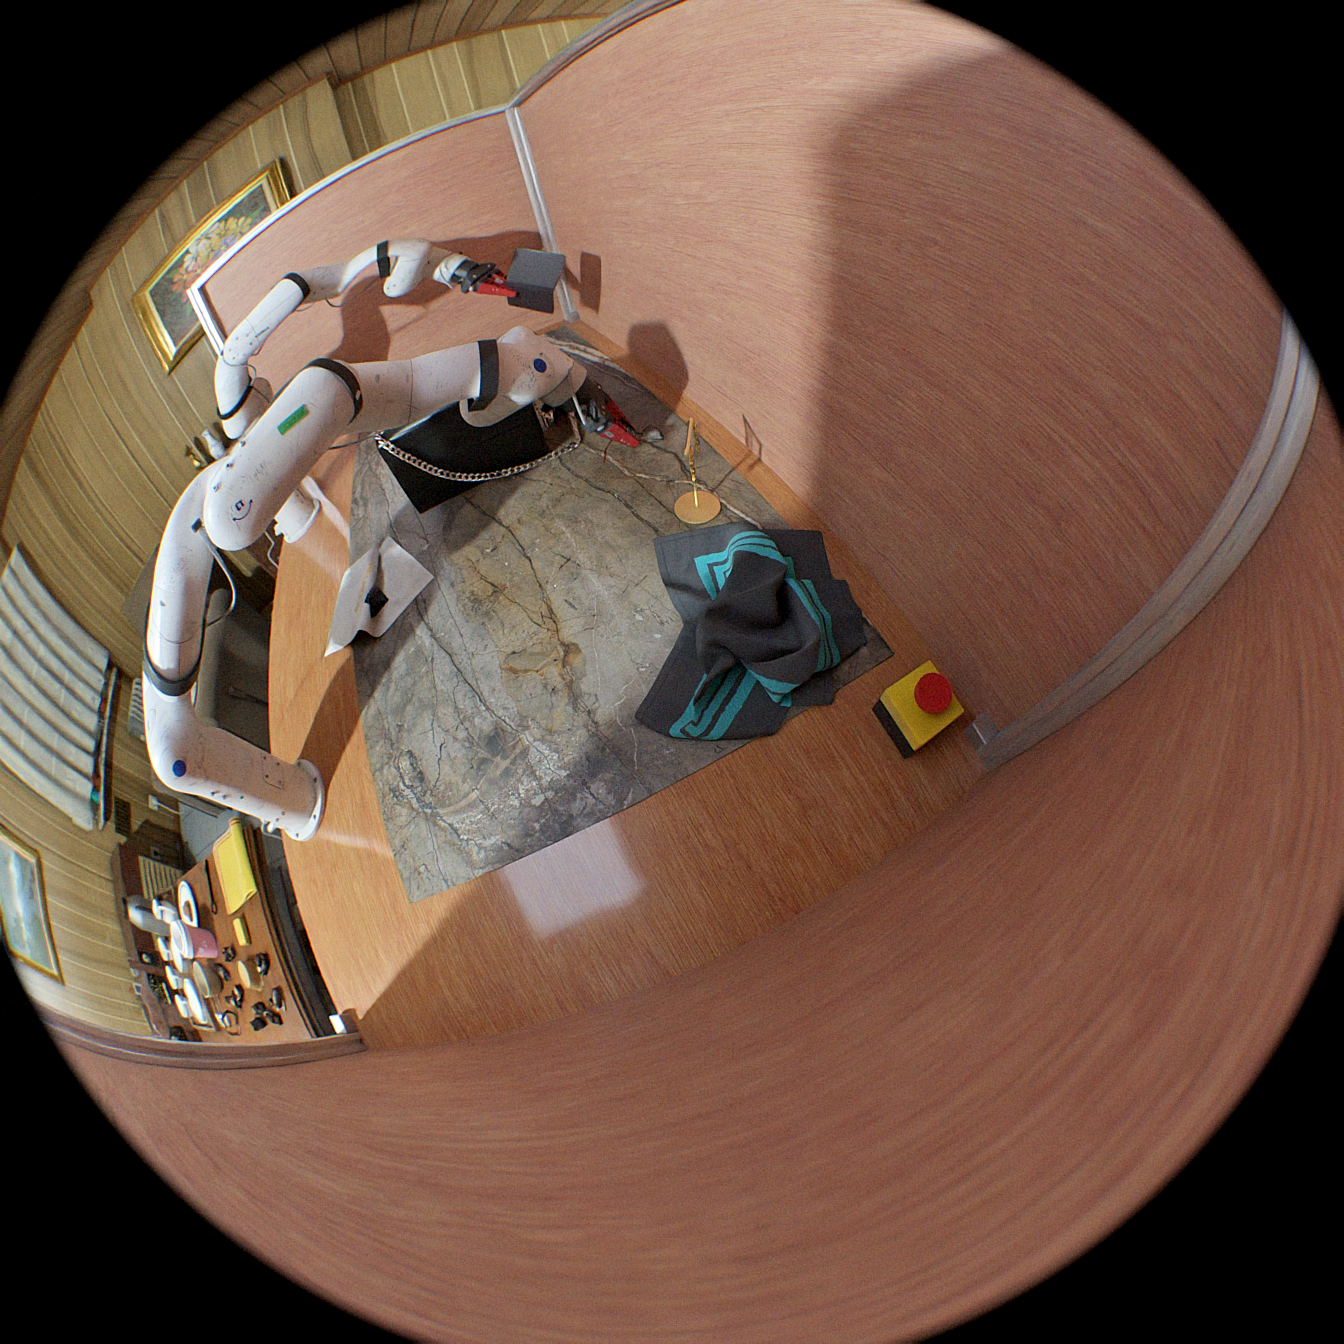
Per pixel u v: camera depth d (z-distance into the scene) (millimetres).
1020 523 286
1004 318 173
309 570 723
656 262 524
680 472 665
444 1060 257
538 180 556
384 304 706
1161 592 147
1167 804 61
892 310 267
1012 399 221
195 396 674
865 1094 62
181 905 517
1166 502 126
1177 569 133
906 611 521
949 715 417
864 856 423
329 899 452
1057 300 117
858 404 398
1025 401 210
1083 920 64
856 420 417
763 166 215
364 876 465
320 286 380
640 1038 207
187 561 231
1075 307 107
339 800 512
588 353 892
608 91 170
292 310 357
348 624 608
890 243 205
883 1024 95
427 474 650
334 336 689
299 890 457
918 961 126
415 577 644
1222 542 77
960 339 228
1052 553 264
